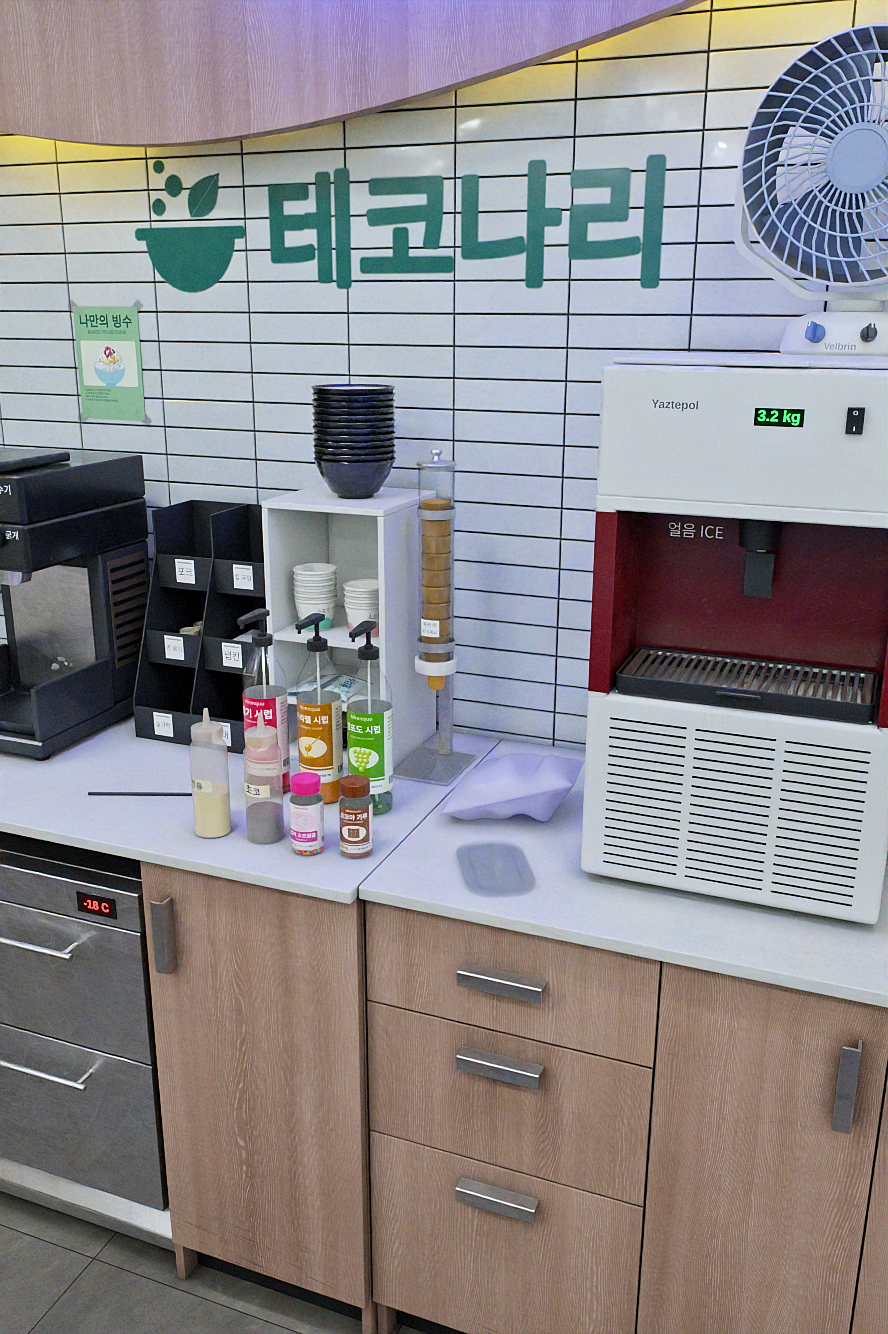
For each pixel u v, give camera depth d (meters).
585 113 1.885
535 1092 1.685
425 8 1.798
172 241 2.229
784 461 1.421
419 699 2.187
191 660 2.223
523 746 2.223
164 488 2.397
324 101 1.899
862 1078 1.485
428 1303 1.885
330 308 2.147
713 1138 1.594
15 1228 2.213
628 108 1.858
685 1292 1.685
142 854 1.790
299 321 2.178
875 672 1.601
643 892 1.665
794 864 1.562
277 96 1.926
